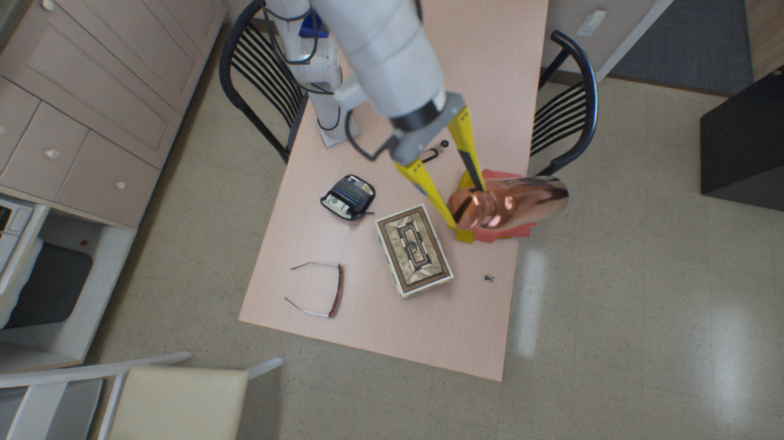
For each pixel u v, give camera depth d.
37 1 1.041
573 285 1.660
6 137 1.032
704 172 1.782
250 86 1.956
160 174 1.806
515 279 1.668
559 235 1.725
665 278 1.668
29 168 1.108
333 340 0.910
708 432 1.494
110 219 1.444
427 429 1.500
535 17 1.185
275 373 1.560
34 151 1.113
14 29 0.975
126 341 1.598
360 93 0.357
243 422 1.508
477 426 1.502
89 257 1.527
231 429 1.101
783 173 1.450
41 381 0.898
